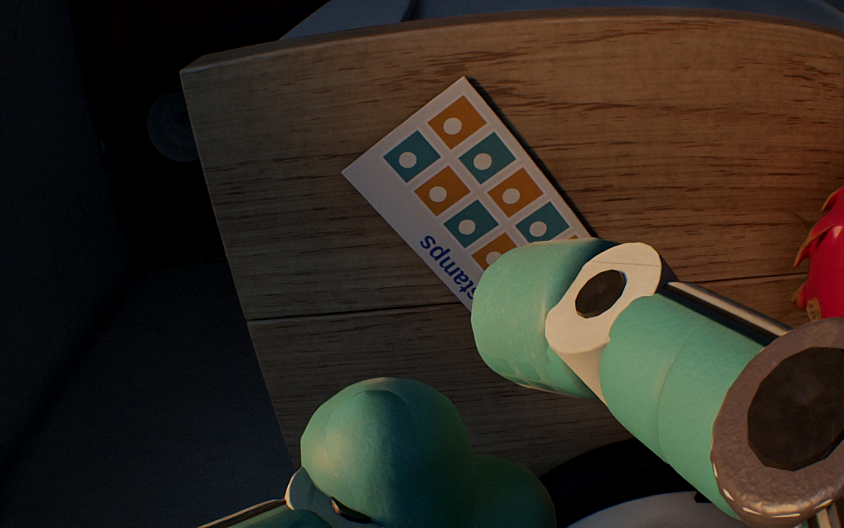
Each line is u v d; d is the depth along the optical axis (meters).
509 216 0.275
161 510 0.722
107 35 1.079
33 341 0.909
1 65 0.804
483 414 0.334
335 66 0.249
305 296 0.304
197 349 0.998
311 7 1.050
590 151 0.261
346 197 0.277
